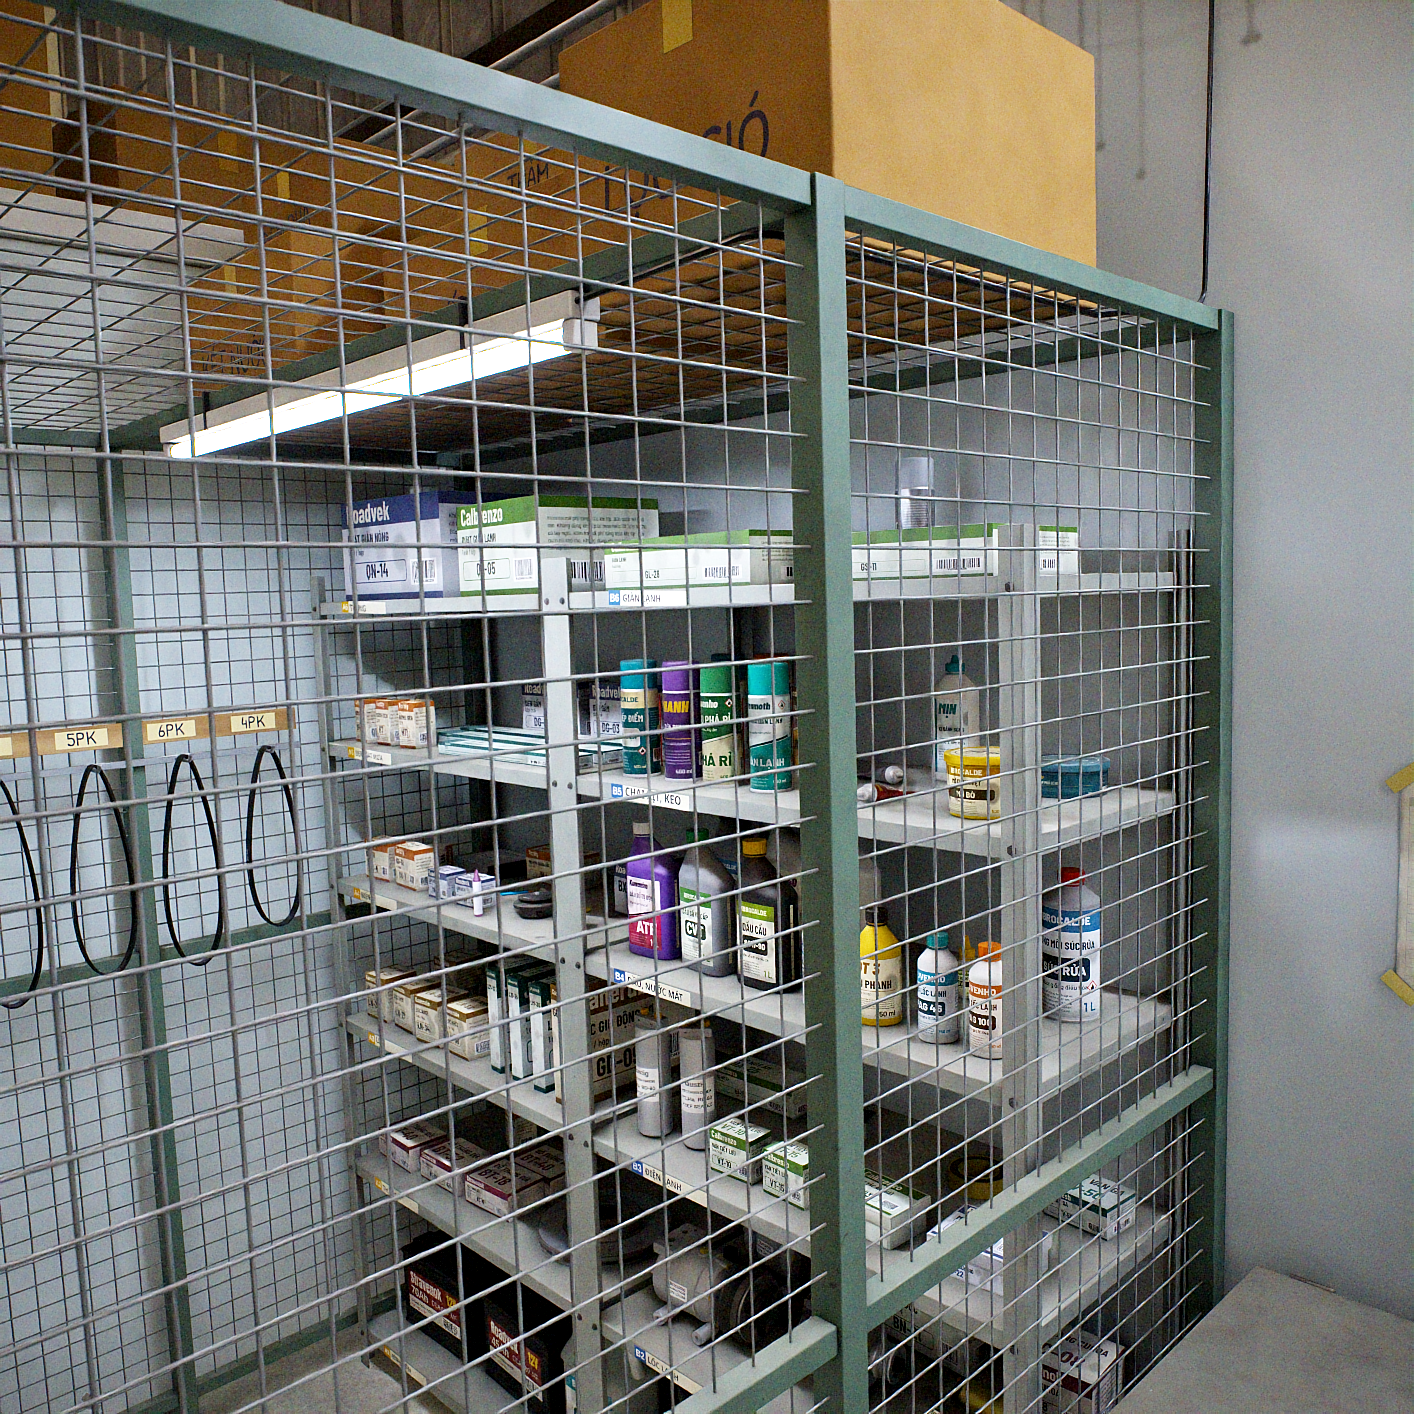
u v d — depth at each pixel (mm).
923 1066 1611
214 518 2751
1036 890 1426
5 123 2566
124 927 2653
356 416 2354
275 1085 2913
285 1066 2929
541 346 1387
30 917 2520
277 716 2734
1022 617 1438
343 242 2216
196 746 2746
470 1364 892
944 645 1265
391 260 2150
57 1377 2591
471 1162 2698
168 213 2864
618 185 1509
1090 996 1733
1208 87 1673
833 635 1115
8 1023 2499
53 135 2986
